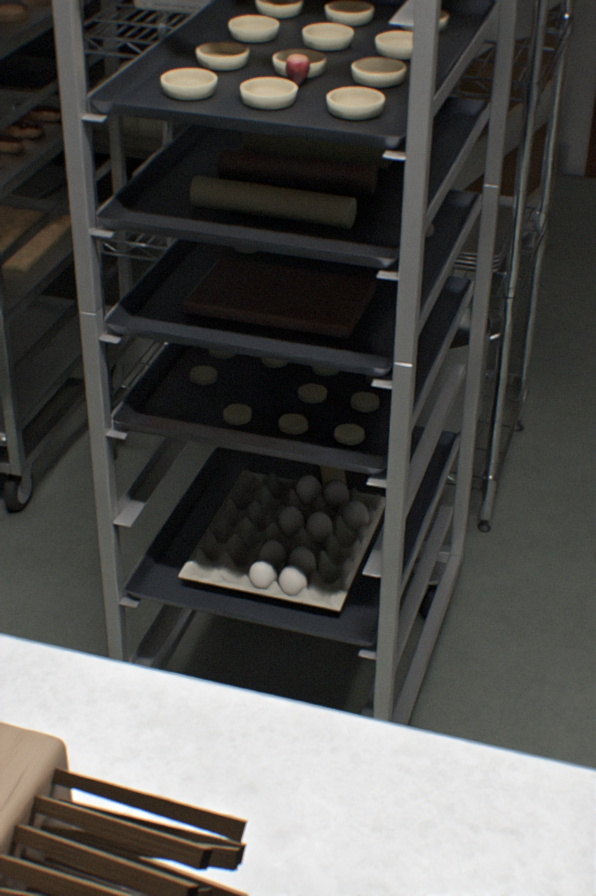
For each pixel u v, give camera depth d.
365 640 2.051
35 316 3.312
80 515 2.970
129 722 0.373
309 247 1.698
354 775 0.358
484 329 2.361
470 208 2.205
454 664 2.590
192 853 0.275
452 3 2.079
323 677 2.557
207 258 2.069
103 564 2.079
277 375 2.087
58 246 3.047
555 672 2.575
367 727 0.373
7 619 2.683
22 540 2.894
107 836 0.282
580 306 3.806
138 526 2.940
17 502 2.941
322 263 2.059
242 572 2.155
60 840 0.279
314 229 1.791
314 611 2.105
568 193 4.463
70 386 3.419
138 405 2.004
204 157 1.994
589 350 3.600
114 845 0.293
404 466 1.818
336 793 0.353
